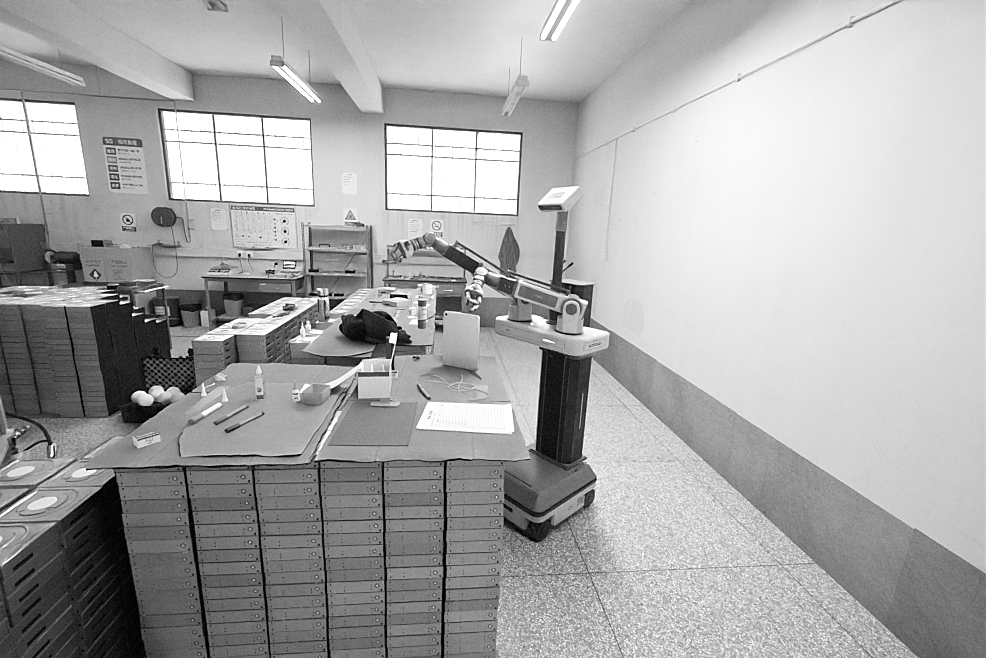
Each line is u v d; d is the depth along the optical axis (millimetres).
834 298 2168
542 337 2215
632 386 4437
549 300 2156
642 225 4289
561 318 2161
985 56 1576
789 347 2443
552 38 3158
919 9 1800
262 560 1265
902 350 1842
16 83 5684
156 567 1238
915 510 1781
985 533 1551
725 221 3021
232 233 6347
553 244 6868
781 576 2144
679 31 3668
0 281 6108
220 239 6366
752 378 2730
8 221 5847
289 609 1315
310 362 2306
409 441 1292
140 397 3350
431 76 5561
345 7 3781
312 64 5313
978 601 1564
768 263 2613
